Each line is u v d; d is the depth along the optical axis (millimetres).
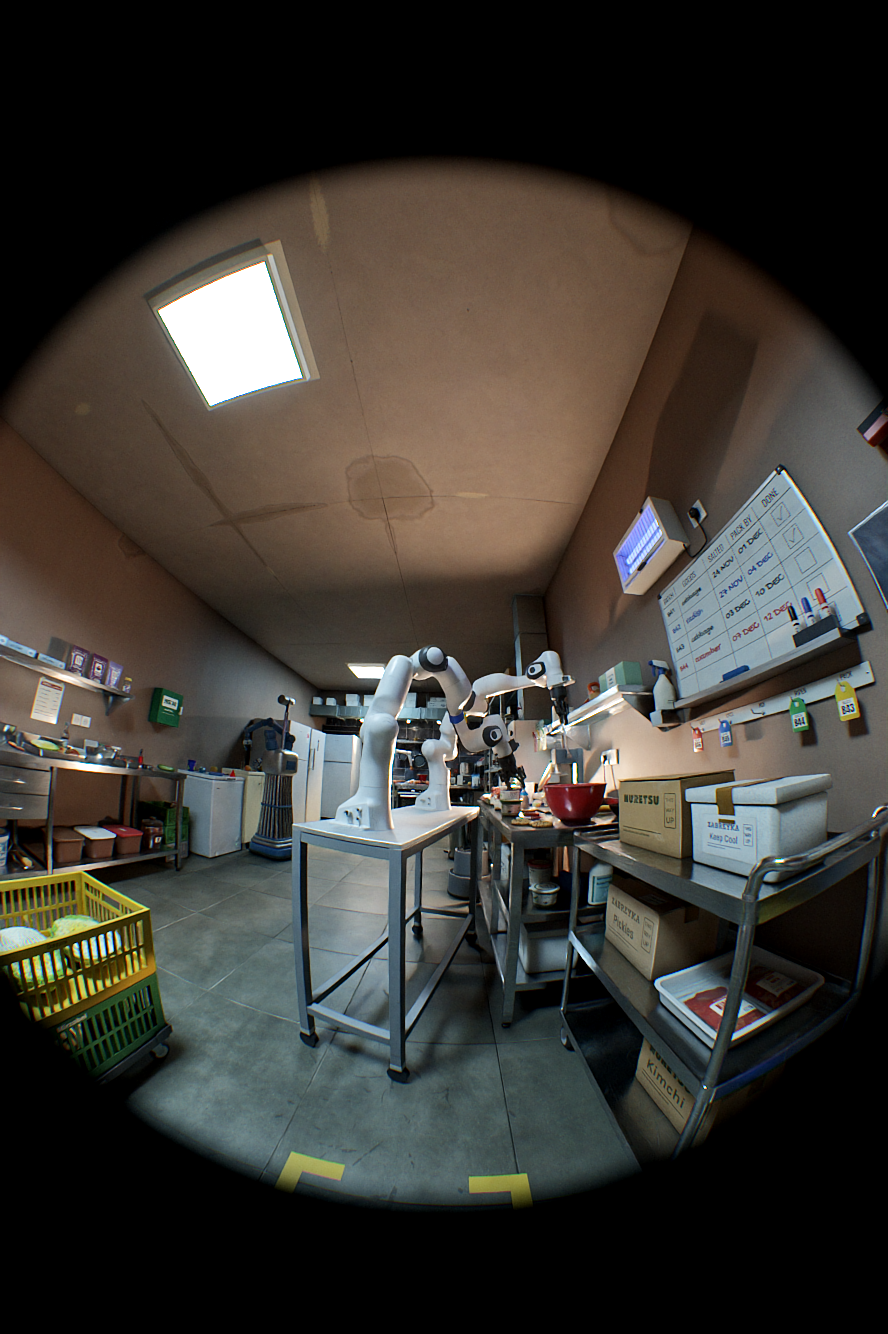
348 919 1729
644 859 593
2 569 805
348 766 6206
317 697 6363
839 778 366
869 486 229
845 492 292
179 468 1400
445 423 1373
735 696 752
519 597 3053
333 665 5256
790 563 494
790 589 507
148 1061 308
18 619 983
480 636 4055
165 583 2428
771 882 290
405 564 2657
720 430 619
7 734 732
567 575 2346
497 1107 413
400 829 970
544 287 642
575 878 855
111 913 511
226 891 1758
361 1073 532
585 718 1862
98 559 1598
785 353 274
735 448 586
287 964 1094
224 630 3511
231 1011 671
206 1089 312
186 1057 390
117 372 670
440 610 3441
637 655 1386
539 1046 653
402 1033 581
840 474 289
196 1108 240
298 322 771
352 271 593
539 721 2456
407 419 1347
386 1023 797
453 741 1731
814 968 249
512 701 3814
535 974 918
